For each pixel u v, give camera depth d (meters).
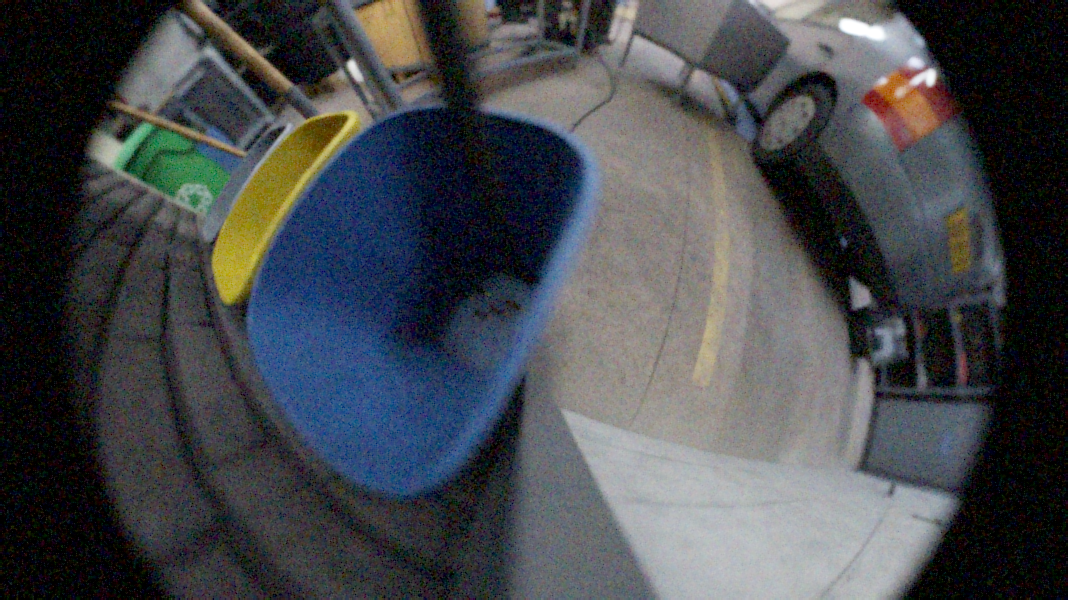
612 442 0.299
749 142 0.755
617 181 0.567
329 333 0.181
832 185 0.269
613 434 0.351
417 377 0.258
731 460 0.333
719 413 0.431
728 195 0.597
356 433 0.106
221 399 0.051
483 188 0.100
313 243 0.143
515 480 0.081
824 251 0.608
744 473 0.240
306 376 0.116
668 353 0.466
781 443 0.394
